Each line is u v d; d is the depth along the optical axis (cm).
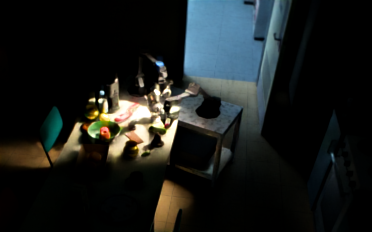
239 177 391.3
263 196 373.4
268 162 408.9
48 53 528.5
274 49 406.0
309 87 446.1
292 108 466.8
